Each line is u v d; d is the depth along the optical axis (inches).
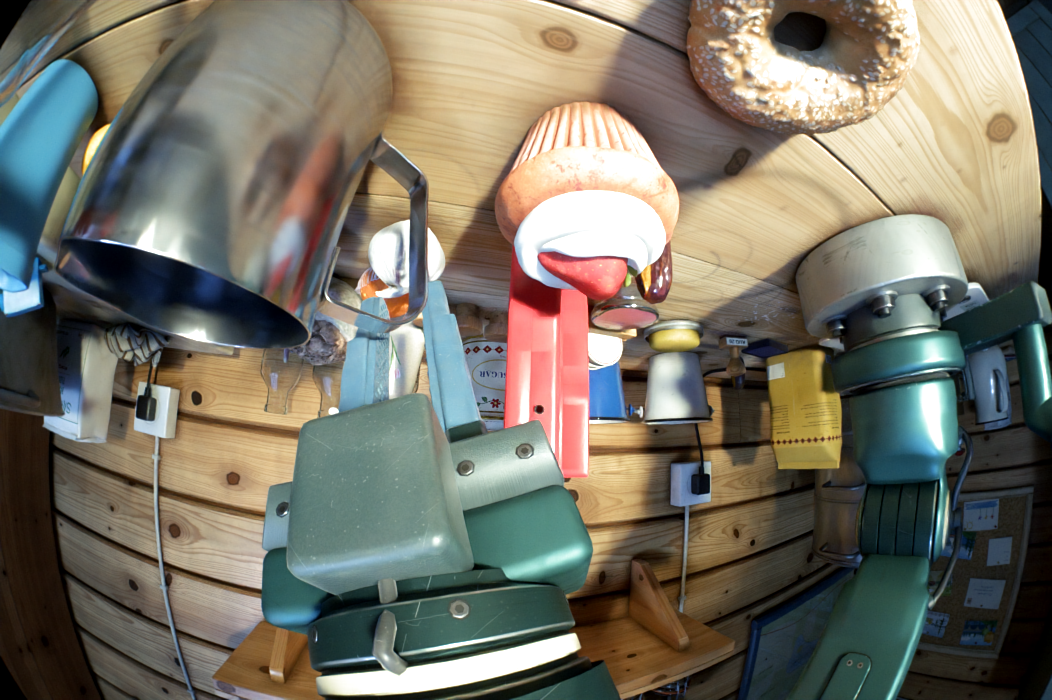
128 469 12.83
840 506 18.04
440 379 4.68
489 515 2.84
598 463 23.98
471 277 11.43
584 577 3.11
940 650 16.98
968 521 21.88
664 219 4.86
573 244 4.58
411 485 2.20
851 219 6.66
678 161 6.03
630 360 22.63
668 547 24.12
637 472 24.75
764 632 24.73
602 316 11.57
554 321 7.00
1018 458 16.57
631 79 4.36
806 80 3.01
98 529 10.15
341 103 2.92
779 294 11.56
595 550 22.40
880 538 5.99
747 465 28.32
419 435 2.52
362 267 10.53
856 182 5.42
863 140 4.31
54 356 5.19
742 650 24.50
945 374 5.57
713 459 27.20
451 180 6.82
